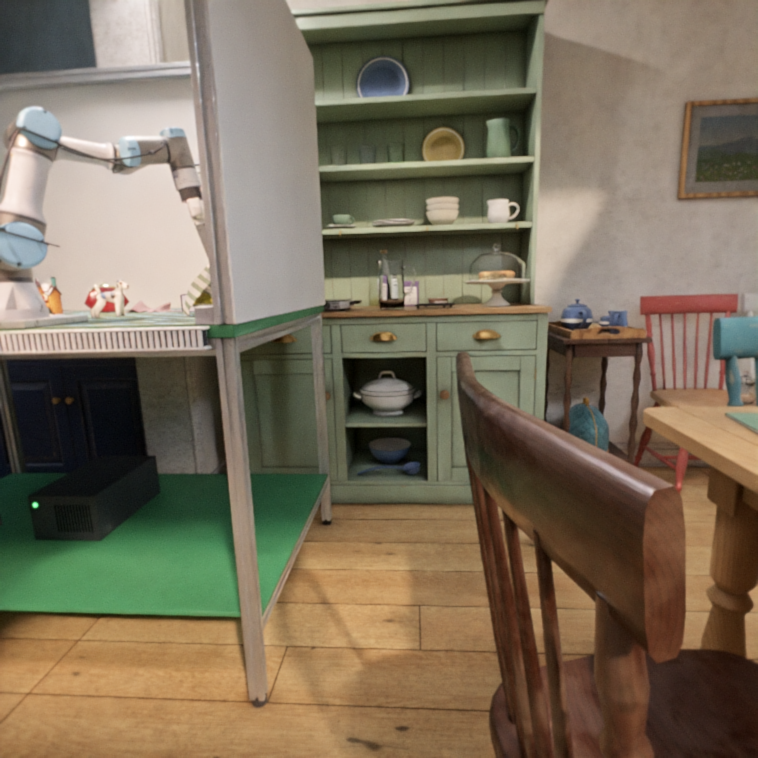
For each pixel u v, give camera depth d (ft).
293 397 7.200
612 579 0.796
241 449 3.426
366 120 7.681
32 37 7.906
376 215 7.957
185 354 3.316
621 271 7.966
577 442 0.895
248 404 7.240
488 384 6.950
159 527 5.250
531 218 7.151
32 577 4.390
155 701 3.945
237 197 3.259
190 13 2.861
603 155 7.642
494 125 7.017
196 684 4.102
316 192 5.840
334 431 7.227
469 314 6.703
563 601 5.022
